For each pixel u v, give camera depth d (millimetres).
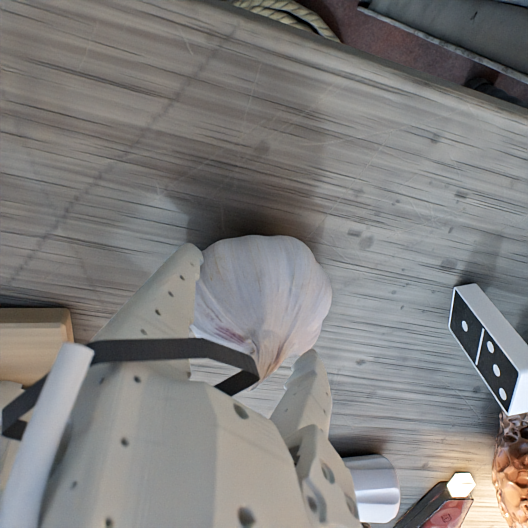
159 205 165
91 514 69
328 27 888
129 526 72
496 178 180
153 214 166
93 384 89
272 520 86
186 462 82
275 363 149
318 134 159
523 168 179
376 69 151
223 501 79
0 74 135
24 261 169
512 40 534
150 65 139
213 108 149
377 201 177
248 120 153
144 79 141
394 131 163
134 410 85
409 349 227
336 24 942
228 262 150
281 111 153
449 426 268
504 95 946
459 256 199
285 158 162
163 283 125
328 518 99
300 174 166
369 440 264
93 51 135
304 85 149
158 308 117
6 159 148
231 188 165
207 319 153
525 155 176
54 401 77
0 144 145
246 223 174
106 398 84
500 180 180
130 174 157
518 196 186
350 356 223
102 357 86
